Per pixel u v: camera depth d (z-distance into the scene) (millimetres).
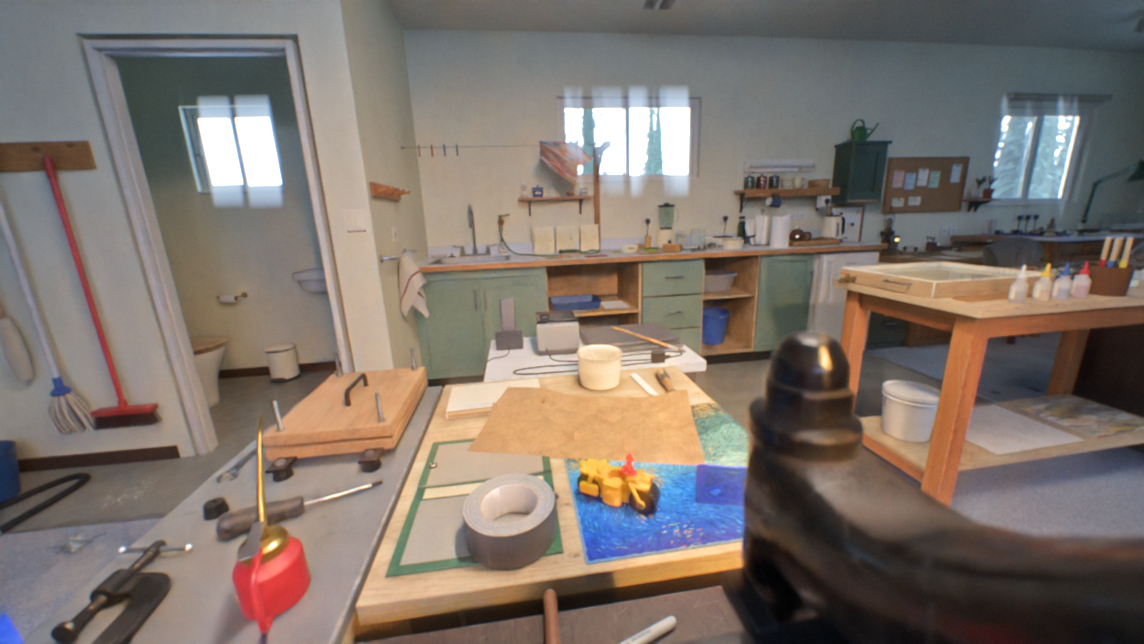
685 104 3332
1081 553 97
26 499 1836
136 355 2005
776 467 199
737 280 3302
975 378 1359
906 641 124
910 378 2805
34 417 2005
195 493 664
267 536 453
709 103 3308
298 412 790
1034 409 1921
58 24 1660
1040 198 4060
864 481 180
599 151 3008
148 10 1693
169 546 533
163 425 2103
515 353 1306
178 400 2084
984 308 1256
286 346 3131
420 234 3036
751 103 3354
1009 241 3108
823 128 3488
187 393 2075
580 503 611
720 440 762
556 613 411
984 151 3753
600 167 3141
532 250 3372
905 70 3468
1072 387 2070
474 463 719
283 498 646
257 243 3087
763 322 3111
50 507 1778
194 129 2898
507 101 3098
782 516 189
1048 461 1849
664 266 2887
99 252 1877
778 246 3033
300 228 3104
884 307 1659
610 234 3449
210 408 2734
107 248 1878
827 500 173
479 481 673
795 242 3056
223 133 2942
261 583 433
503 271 2738
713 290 3188
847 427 198
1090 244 3386
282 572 445
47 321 1913
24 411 1992
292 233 3105
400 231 2511
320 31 1798
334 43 1816
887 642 132
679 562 508
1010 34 3299
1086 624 82
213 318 3167
